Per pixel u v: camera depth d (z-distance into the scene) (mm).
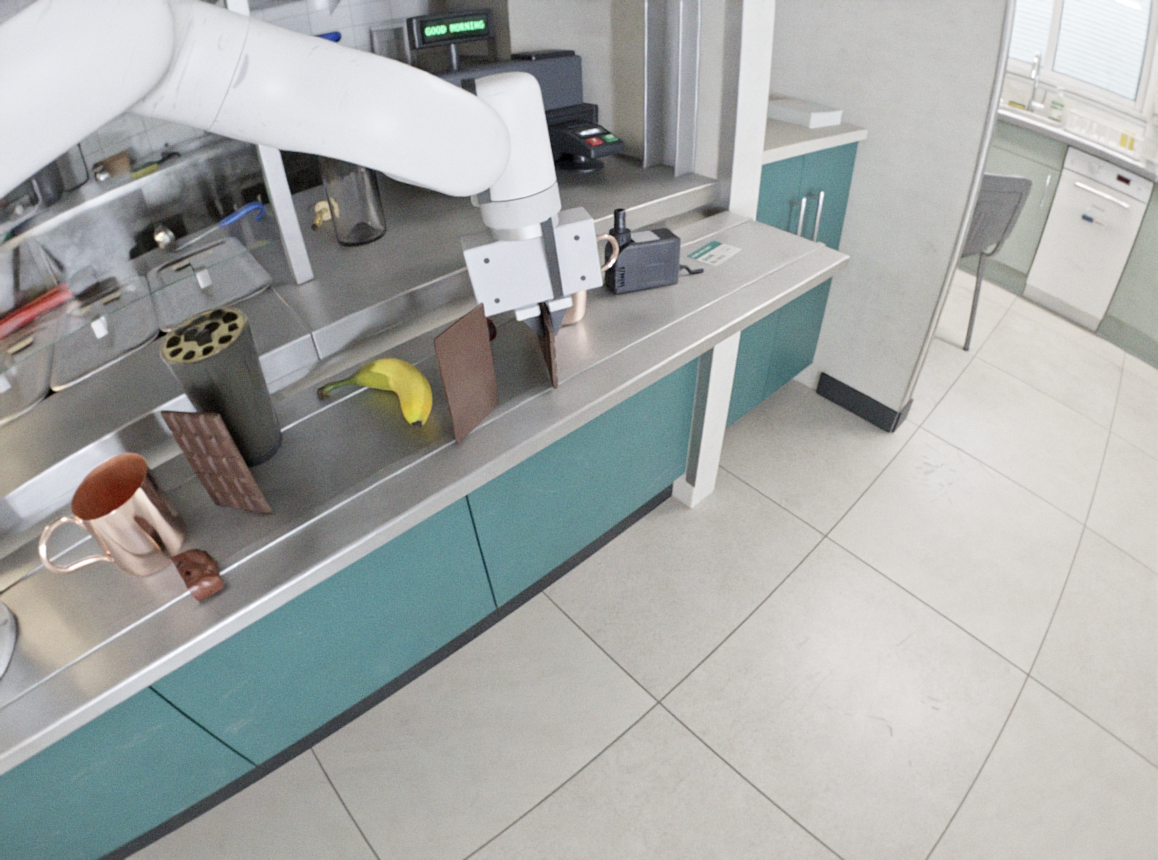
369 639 989
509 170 469
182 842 878
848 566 1406
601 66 1062
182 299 734
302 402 622
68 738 605
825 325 1804
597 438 1162
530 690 1201
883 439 1762
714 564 1439
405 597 1001
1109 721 962
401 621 1027
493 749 1098
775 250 885
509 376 642
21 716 315
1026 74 2265
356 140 332
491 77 446
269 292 724
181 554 429
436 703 1176
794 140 1192
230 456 444
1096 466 1605
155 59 212
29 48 159
